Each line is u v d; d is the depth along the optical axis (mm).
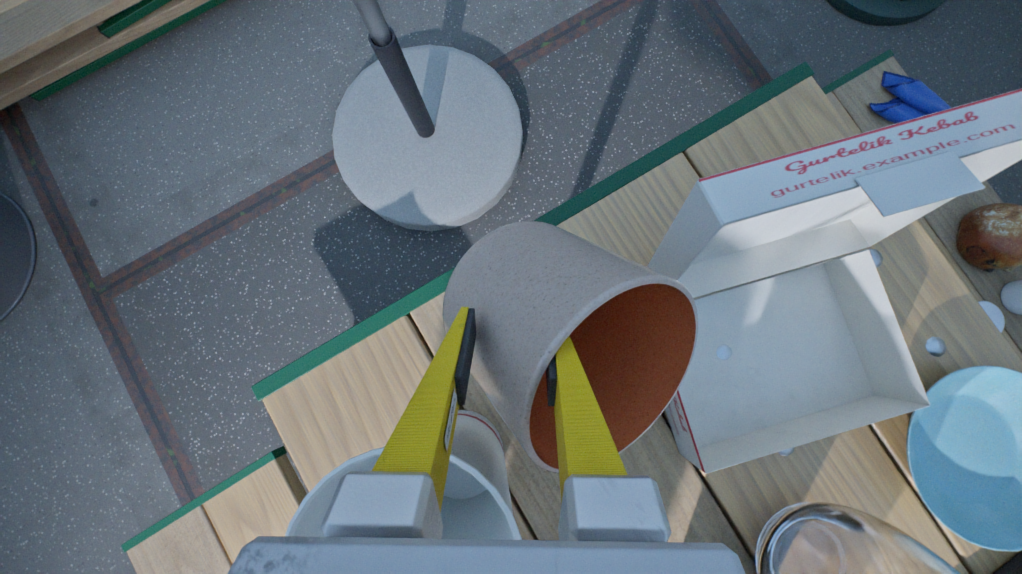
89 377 1034
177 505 996
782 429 257
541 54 1132
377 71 1048
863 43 1131
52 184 1095
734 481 264
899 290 279
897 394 252
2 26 981
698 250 163
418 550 51
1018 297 555
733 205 143
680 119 1108
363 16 642
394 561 50
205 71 1131
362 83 1044
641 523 66
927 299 278
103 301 1056
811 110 294
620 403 165
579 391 95
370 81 1045
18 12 985
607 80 1122
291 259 1067
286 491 551
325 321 1048
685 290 126
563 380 99
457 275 155
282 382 272
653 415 154
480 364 133
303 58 1134
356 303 1053
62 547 986
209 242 1074
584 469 77
